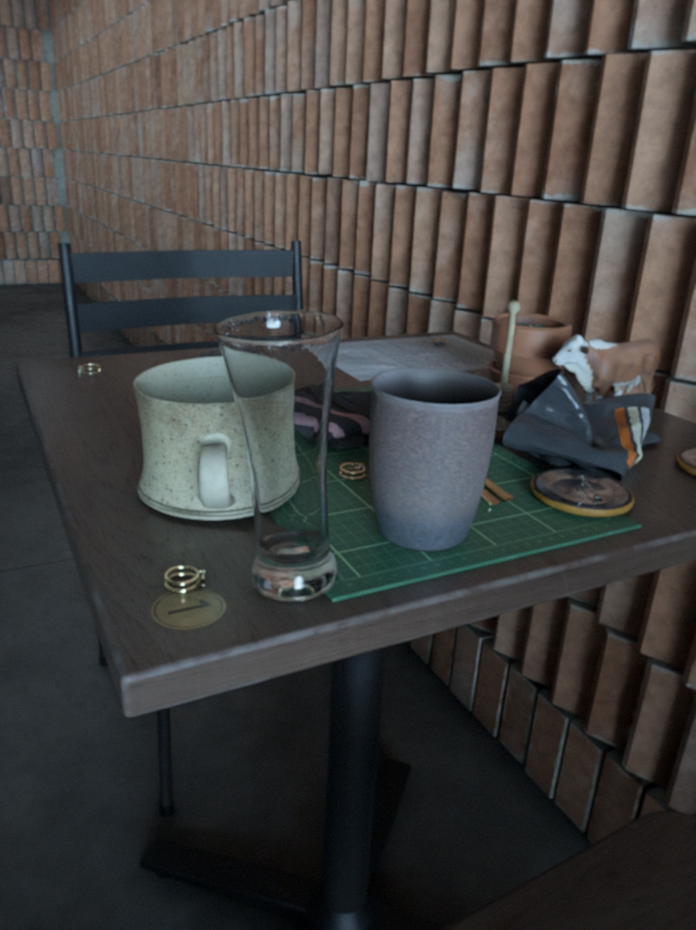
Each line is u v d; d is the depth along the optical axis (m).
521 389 0.687
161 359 0.871
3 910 1.002
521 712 1.259
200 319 1.350
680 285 0.879
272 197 1.931
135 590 0.417
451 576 0.447
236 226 2.216
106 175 3.867
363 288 1.560
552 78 1.013
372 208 1.493
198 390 0.564
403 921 0.971
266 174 1.921
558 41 0.978
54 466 0.571
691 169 0.825
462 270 1.229
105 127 3.697
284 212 1.879
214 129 2.274
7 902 1.013
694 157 0.820
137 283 3.553
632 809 1.049
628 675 1.037
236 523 0.497
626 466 0.584
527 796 1.230
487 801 1.216
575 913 0.558
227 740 1.316
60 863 1.073
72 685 1.430
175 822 1.150
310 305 1.789
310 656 0.395
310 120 1.661
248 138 2.035
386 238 1.452
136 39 2.953
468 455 0.437
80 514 0.499
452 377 0.488
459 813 1.191
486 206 1.173
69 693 1.409
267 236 1.977
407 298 1.424
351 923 0.946
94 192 4.223
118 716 1.358
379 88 1.392
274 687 1.453
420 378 0.491
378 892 1.056
